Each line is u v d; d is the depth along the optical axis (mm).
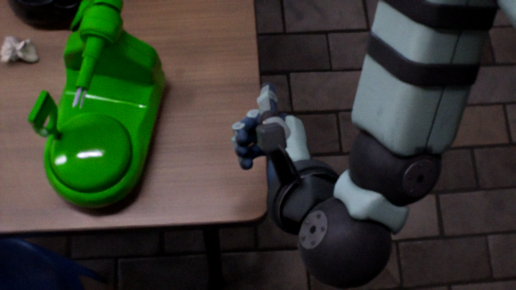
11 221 810
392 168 500
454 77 472
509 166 1649
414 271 1556
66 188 780
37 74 876
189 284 1536
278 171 562
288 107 1687
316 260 520
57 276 1083
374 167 506
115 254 1554
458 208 1611
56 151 779
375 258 516
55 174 790
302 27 1763
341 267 512
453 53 464
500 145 1669
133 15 907
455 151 1659
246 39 899
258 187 832
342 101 1696
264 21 1767
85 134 781
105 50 755
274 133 520
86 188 772
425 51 455
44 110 720
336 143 1659
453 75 471
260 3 1784
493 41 1764
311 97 1697
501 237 1587
